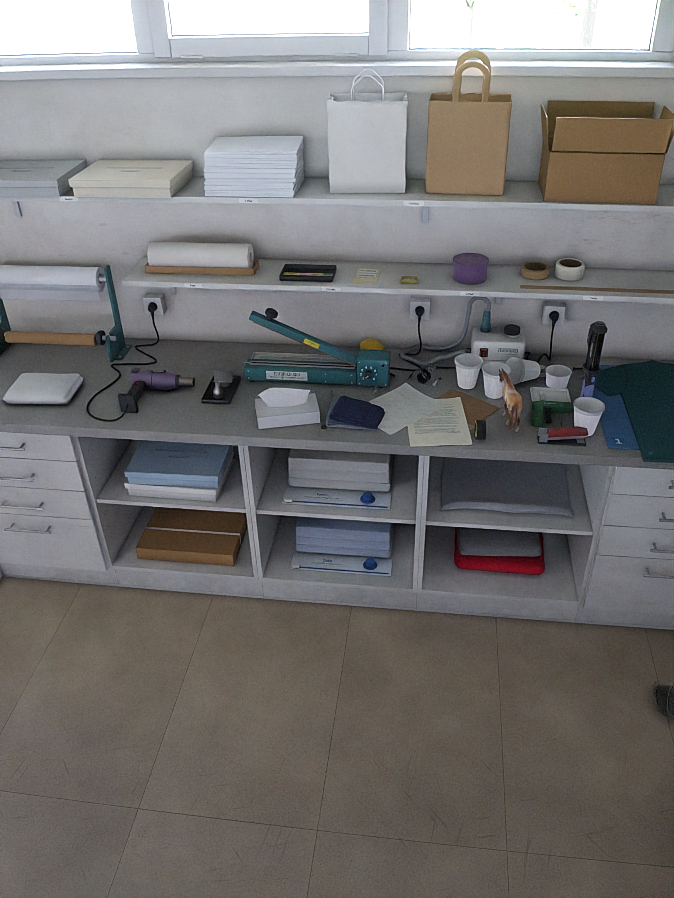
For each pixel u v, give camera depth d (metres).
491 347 2.911
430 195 2.588
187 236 3.000
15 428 2.757
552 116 2.565
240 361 3.091
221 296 3.133
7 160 2.893
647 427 2.617
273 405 2.704
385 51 2.598
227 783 2.558
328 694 2.846
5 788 2.554
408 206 2.821
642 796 2.479
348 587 3.090
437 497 2.965
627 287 2.707
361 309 3.086
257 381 2.955
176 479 2.939
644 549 2.755
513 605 3.092
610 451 2.522
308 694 2.848
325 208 2.865
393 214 2.845
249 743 2.682
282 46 2.630
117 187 2.639
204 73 2.623
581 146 2.386
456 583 3.069
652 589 2.861
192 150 2.802
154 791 2.538
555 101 2.544
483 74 2.406
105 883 2.291
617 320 2.970
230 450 3.080
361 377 2.871
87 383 2.976
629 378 2.891
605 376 2.907
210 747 2.672
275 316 2.804
